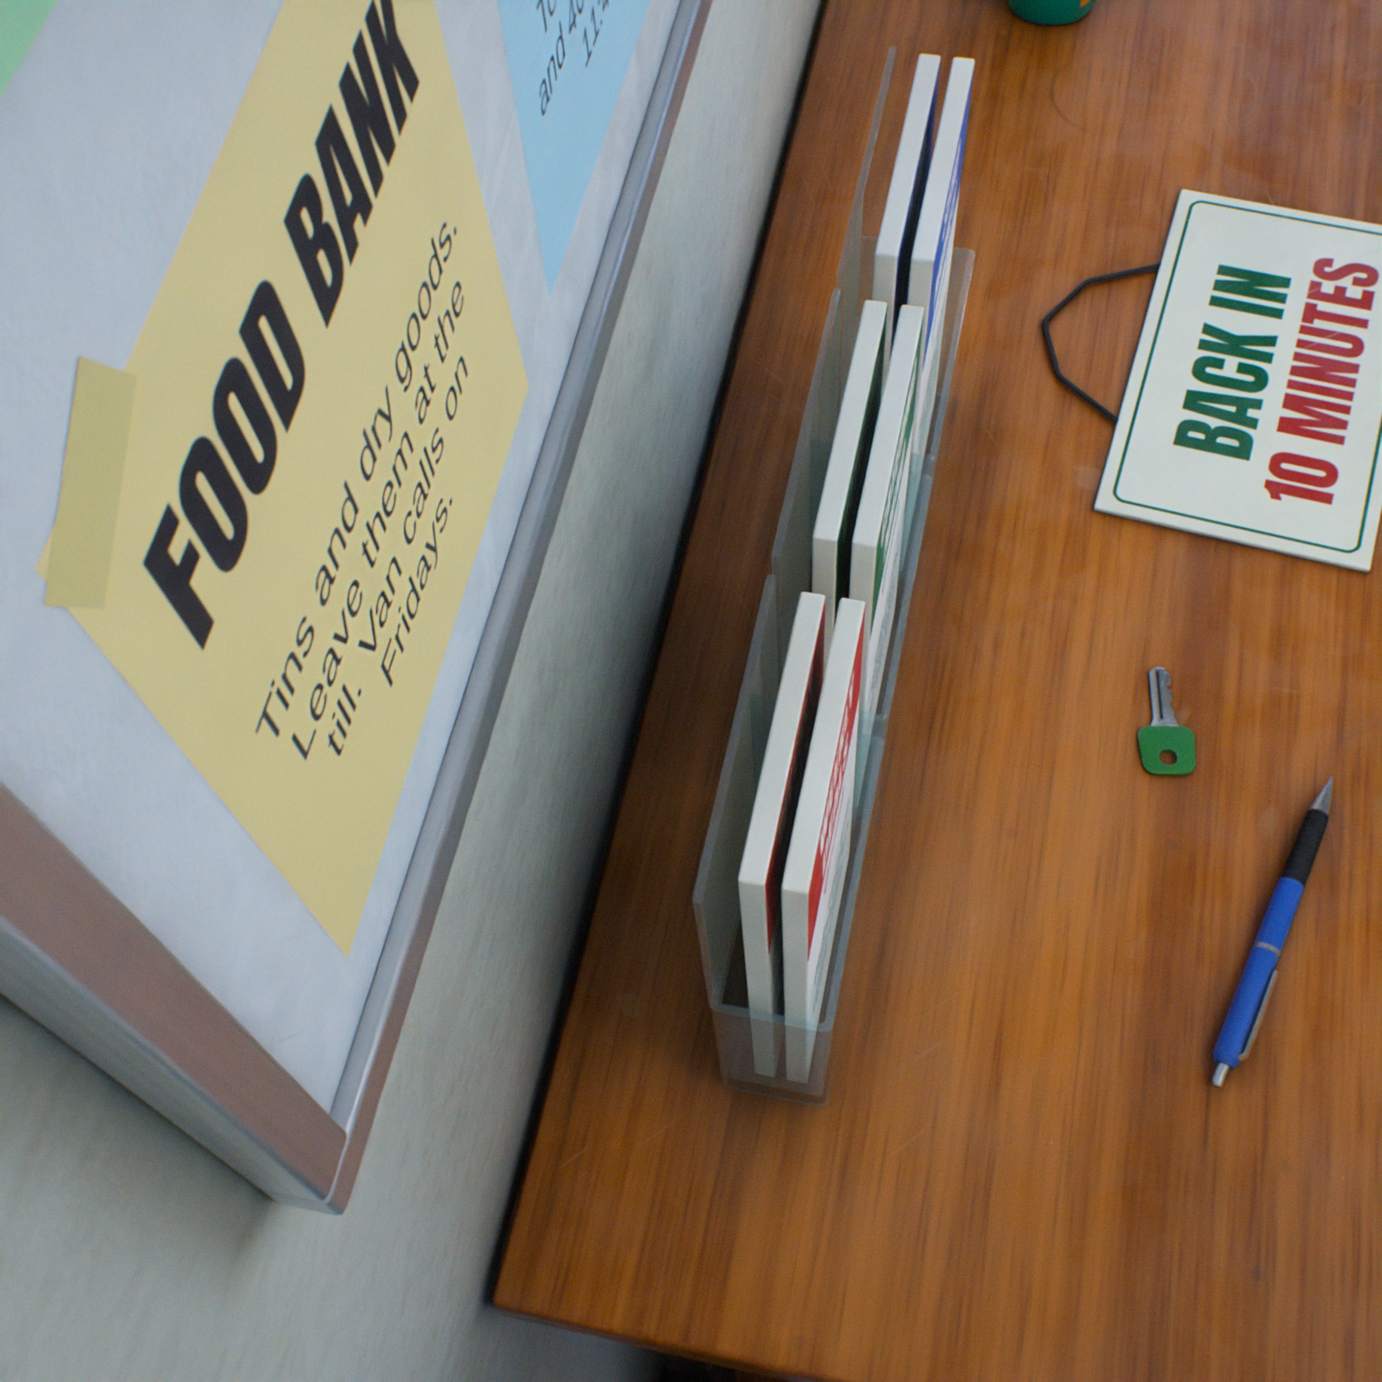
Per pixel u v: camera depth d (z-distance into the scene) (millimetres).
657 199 620
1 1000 261
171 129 244
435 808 420
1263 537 756
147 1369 340
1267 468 773
